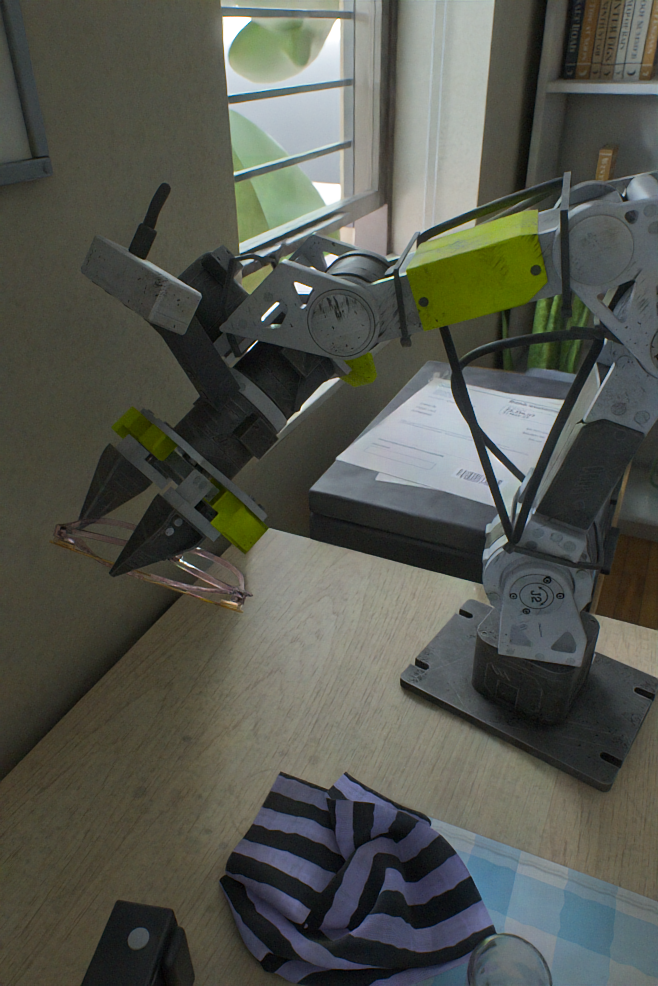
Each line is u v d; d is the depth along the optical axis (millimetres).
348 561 773
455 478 832
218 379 479
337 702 610
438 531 768
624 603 1827
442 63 1370
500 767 555
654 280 397
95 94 517
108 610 659
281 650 663
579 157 1905
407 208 1541
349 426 1104
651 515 2017
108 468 521
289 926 450
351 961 422
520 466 853
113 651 680
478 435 496
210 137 646
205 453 490
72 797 537
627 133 1835
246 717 598
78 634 628
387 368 1203
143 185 581
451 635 663
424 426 942
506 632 548
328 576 752
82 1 489
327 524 829
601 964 437
